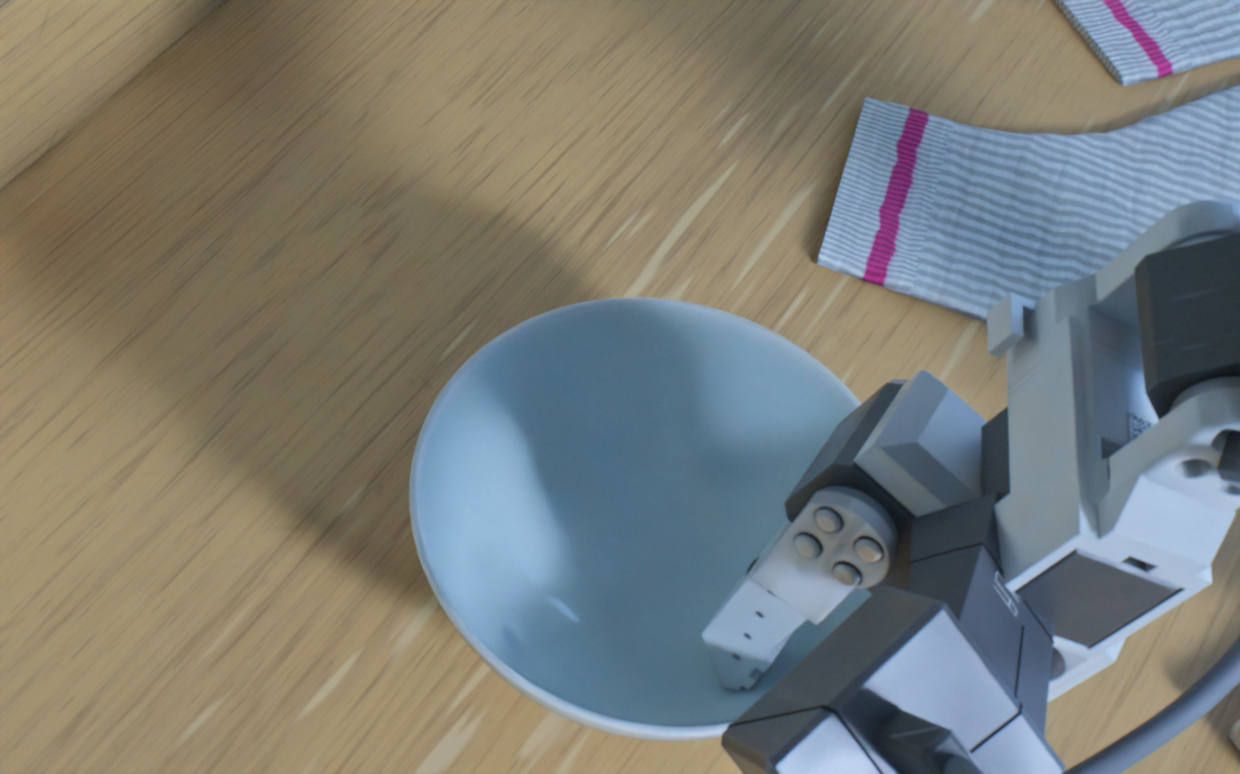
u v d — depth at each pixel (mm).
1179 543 337
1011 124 621
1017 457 366
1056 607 355
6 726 460
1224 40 649
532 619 469
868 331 561
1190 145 614
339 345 546
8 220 567
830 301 567
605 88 620
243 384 534
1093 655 365
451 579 455
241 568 495
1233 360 327
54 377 531
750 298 566
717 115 615
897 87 629
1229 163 610
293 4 636
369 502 511
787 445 493
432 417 469
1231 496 334
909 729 312
